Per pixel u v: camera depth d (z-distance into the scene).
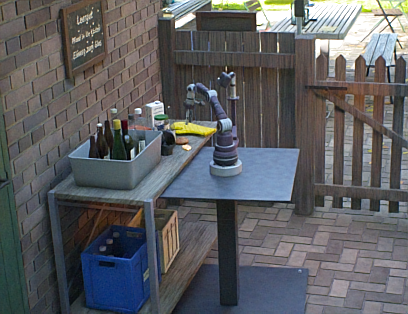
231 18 5.336
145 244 4.223
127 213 5.096
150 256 3.925
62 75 4.105
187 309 4.463
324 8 8.886
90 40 4.349
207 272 4.856
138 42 5.082
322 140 5.408
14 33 3.622
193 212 5.726
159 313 4.053
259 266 4.903
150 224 3.861
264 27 8.013
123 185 3.951
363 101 5.233
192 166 4.337
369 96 8.288
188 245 4.923
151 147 4.145
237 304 4.482
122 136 4.036
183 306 4.495
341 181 5.472
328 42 8.963
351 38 10.932
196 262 4.711
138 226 4.657
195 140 4.622
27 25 3.725
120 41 4.804
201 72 5.498
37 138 3.891
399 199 5.363
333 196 5.494
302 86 5.285
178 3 11.399
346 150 6.806
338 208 5.548
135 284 4.136
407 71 9.189
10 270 3.731
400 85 5.095
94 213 4.599
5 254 3.678
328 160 6.603
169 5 11.282
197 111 5.608
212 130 4.708
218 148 4.171
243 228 5.446
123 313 4.206
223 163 4.174
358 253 5.051
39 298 4.023
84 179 4.003
